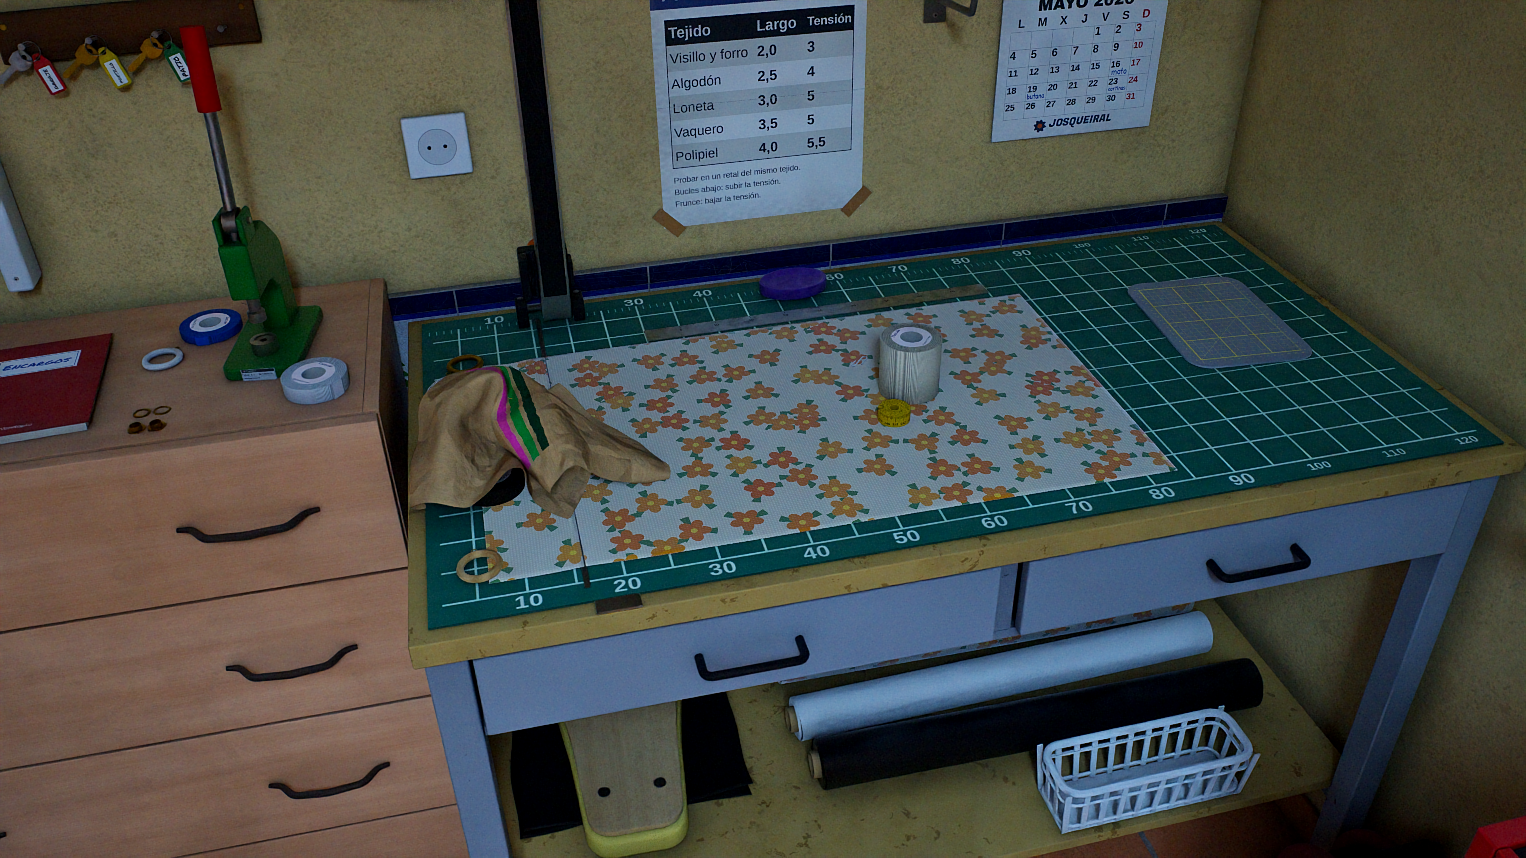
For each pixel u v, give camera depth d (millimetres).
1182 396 1524
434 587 1248
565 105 1652
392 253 1706
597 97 1657
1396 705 1660
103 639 1458
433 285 1745
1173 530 1343
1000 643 2014
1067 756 1847
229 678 1533
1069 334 1660
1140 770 1816
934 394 1525
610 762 1780
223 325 1555
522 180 1694
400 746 1662
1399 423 1464
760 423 1488
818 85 1720
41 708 1490
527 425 1350
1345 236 1708
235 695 1550
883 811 1769
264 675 1504
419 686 1613
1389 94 1583
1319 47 1702
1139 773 1812
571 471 1383
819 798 1791
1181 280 1782
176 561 1425
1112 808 1759
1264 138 1855
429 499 1316
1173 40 1814
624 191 1738
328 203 1647
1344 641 1840
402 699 1625
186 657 1501
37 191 1548
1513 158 1403
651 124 1695
